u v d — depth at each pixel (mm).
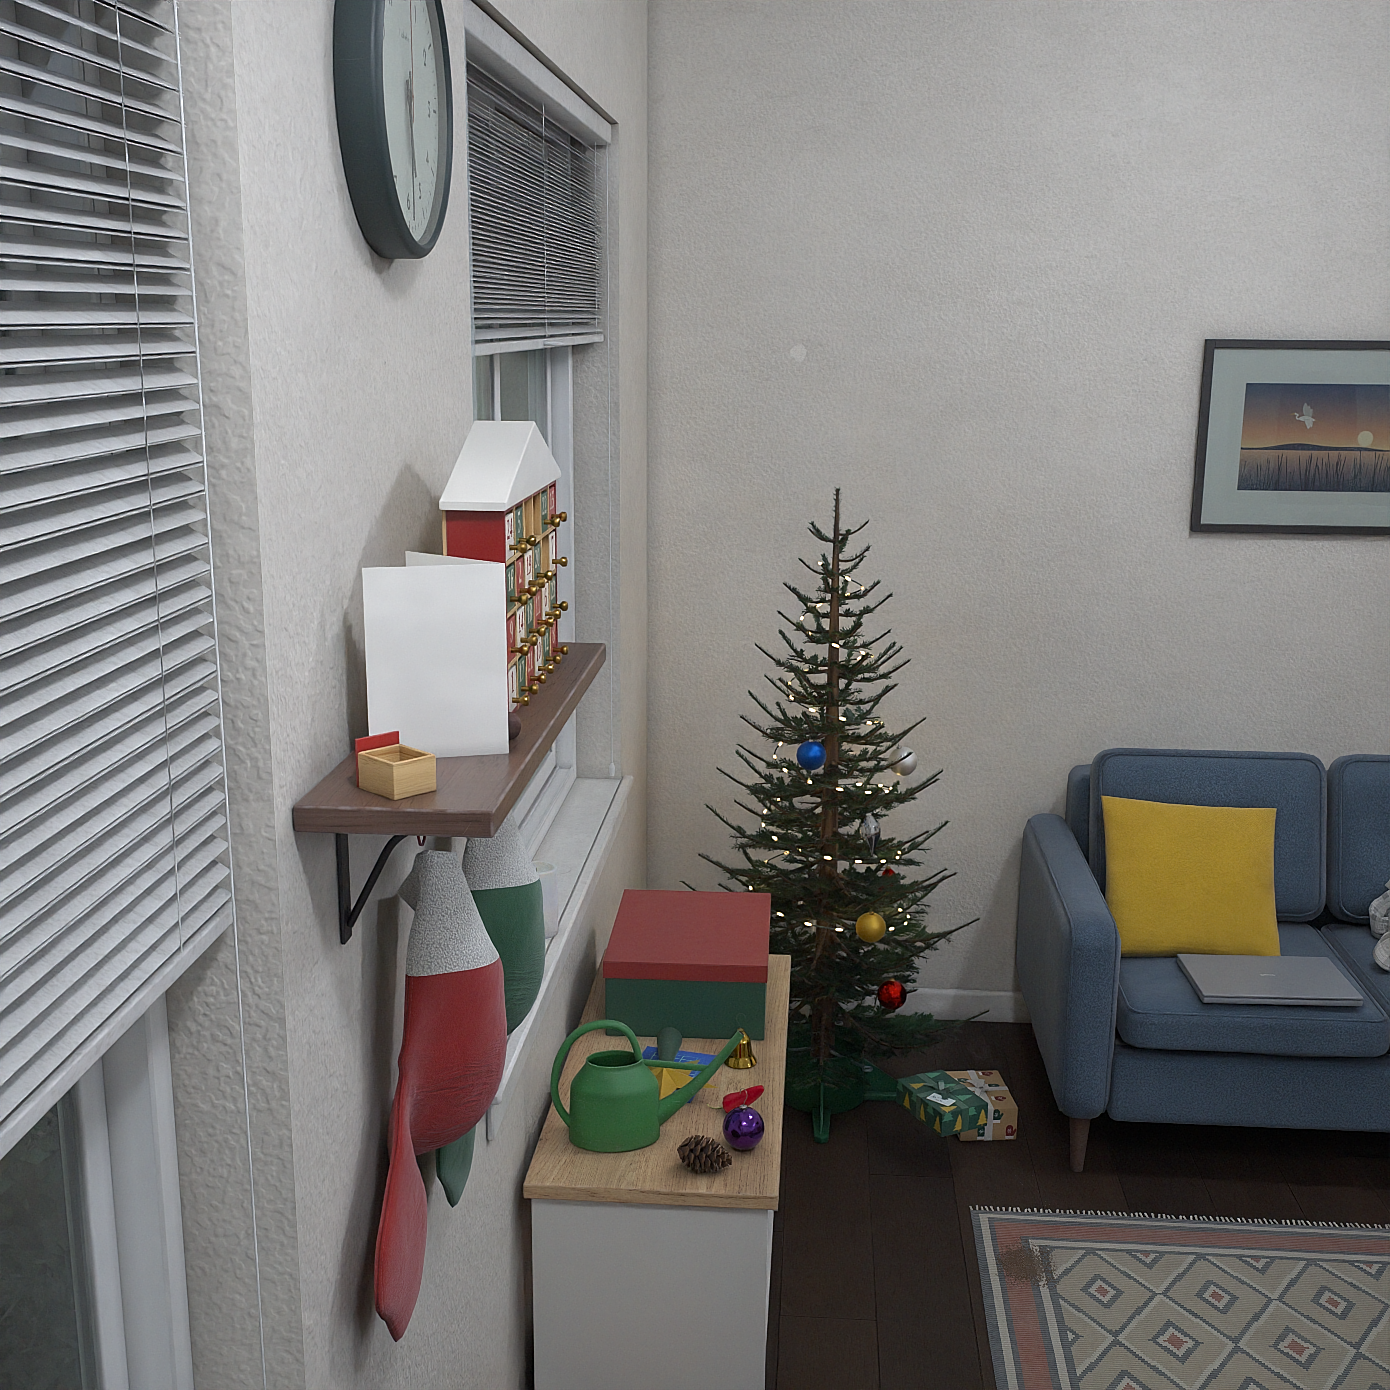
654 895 3243
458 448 1962
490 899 1886
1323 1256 3273
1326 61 3775
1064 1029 3479
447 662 1497
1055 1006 3528
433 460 1837
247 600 1285
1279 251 3877
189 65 1195
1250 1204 3474
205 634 1294
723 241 3967
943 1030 3905
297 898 1389
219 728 1311
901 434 4041
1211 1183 3557
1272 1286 3170
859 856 3819
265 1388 1370
